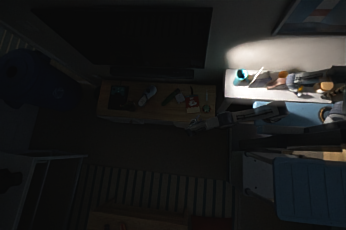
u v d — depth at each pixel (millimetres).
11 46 2652
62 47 1315
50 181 2137
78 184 2089
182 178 1972
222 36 1011
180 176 1979
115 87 1717
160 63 1267
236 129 1807
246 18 859
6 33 2718
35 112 2313
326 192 808
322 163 833
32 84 1617
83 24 915
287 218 801
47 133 2279
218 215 1852
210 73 1513
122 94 1693
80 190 2071
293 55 1129
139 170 2044
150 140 2108
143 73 1465
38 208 2083
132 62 1295
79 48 1166
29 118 2235
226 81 1372
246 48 1103
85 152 2167
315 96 1273
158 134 2113
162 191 1966
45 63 1761
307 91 1287
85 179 2092
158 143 2090
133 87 1735
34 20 1031
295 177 835
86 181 2086
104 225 1523
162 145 2079
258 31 941
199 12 759
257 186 1316
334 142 646
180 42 990
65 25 938
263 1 755
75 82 2262
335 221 779
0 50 2659
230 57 1226
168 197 1946
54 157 1610
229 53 1178
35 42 1280
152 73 1456
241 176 1373
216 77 1584
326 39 952
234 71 1383
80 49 1178
